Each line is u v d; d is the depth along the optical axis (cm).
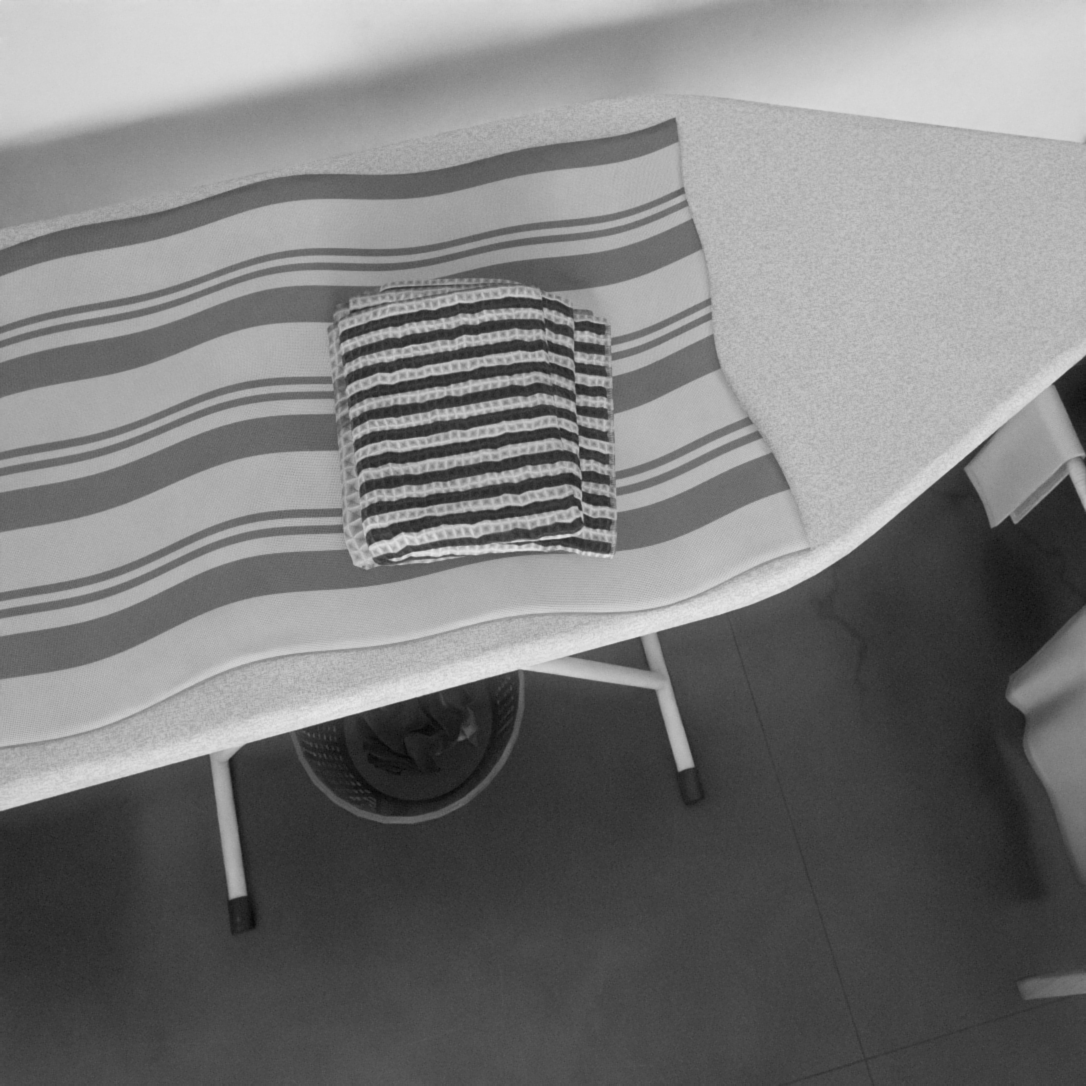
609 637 68.8
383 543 65.2
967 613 161.0
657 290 76.2
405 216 78.2
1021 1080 140.2
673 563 69.4
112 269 76.6
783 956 144.9
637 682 148.2
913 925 146.3
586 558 69.5
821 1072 140.3
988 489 142.0
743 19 91.2
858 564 163.5
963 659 158.6
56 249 77.1
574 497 66.9
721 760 153.6
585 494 69.5
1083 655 129.0
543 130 81.0
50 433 72.3
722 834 150.2
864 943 145.5
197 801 151.3
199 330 75.0
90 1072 139.9
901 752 154.1
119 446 72.0
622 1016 142.4
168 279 76.4
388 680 67.0
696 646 159.1
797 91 100.8
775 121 81.3
